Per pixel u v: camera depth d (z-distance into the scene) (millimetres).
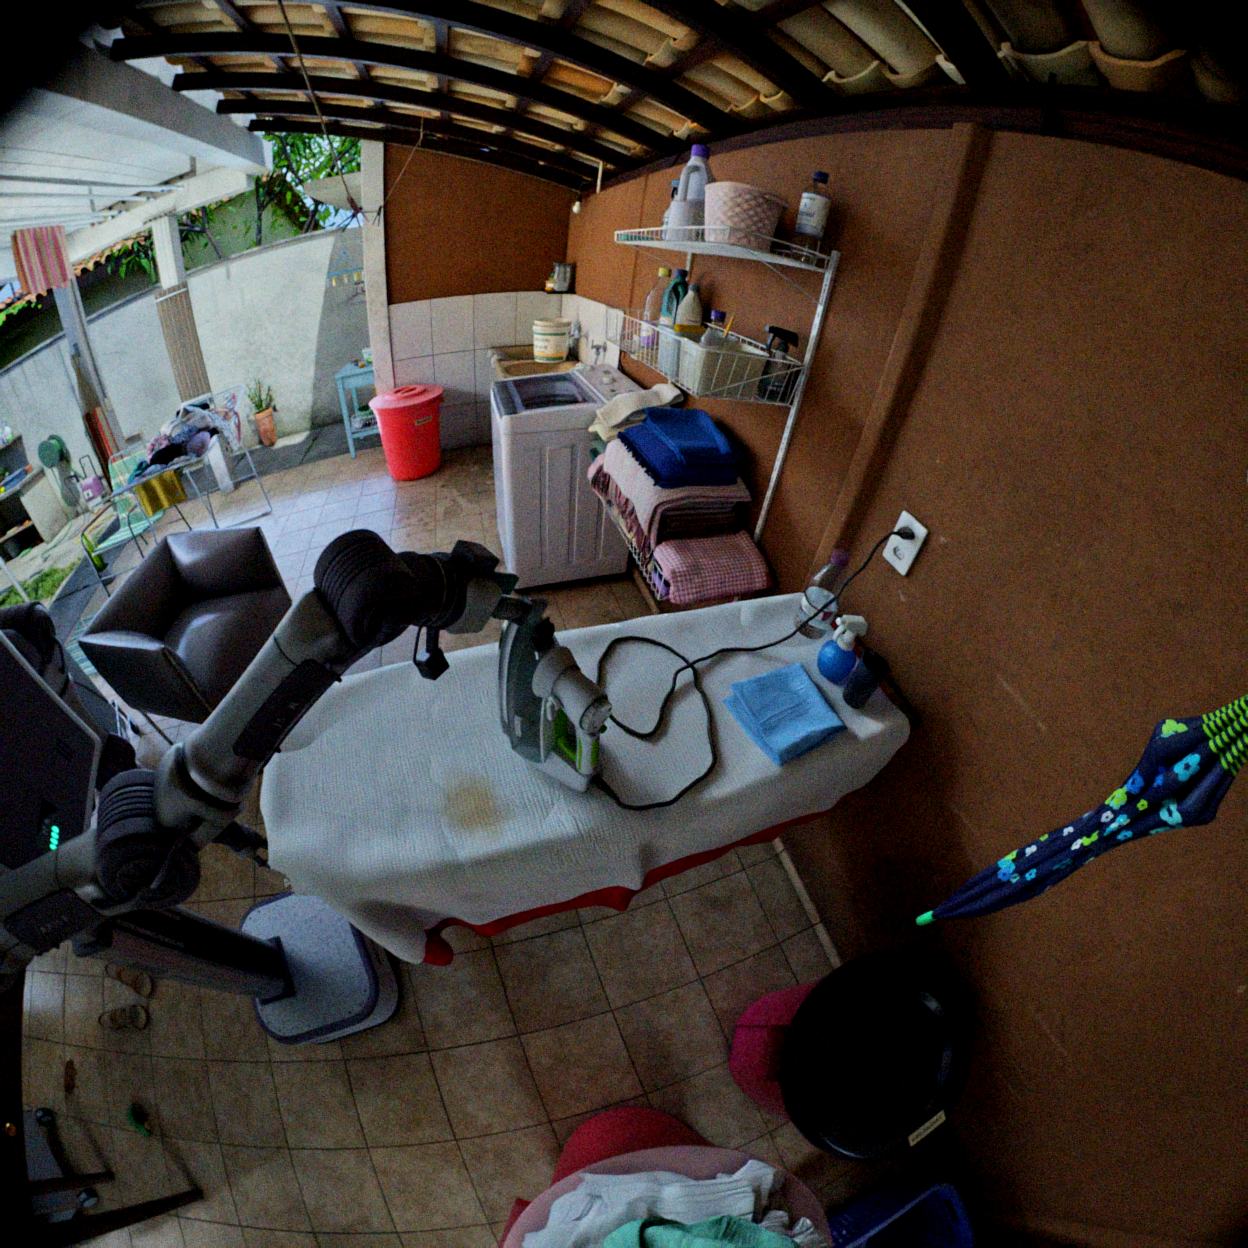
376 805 629
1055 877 329
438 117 1171
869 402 818
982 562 676
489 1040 1041
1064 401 431
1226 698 281
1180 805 189
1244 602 243
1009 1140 515
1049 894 578
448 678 806
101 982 668
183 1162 410
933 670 839
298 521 2593
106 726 1073
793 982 1253
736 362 918
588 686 559
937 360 624
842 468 958
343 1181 604
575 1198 375
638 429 1348
